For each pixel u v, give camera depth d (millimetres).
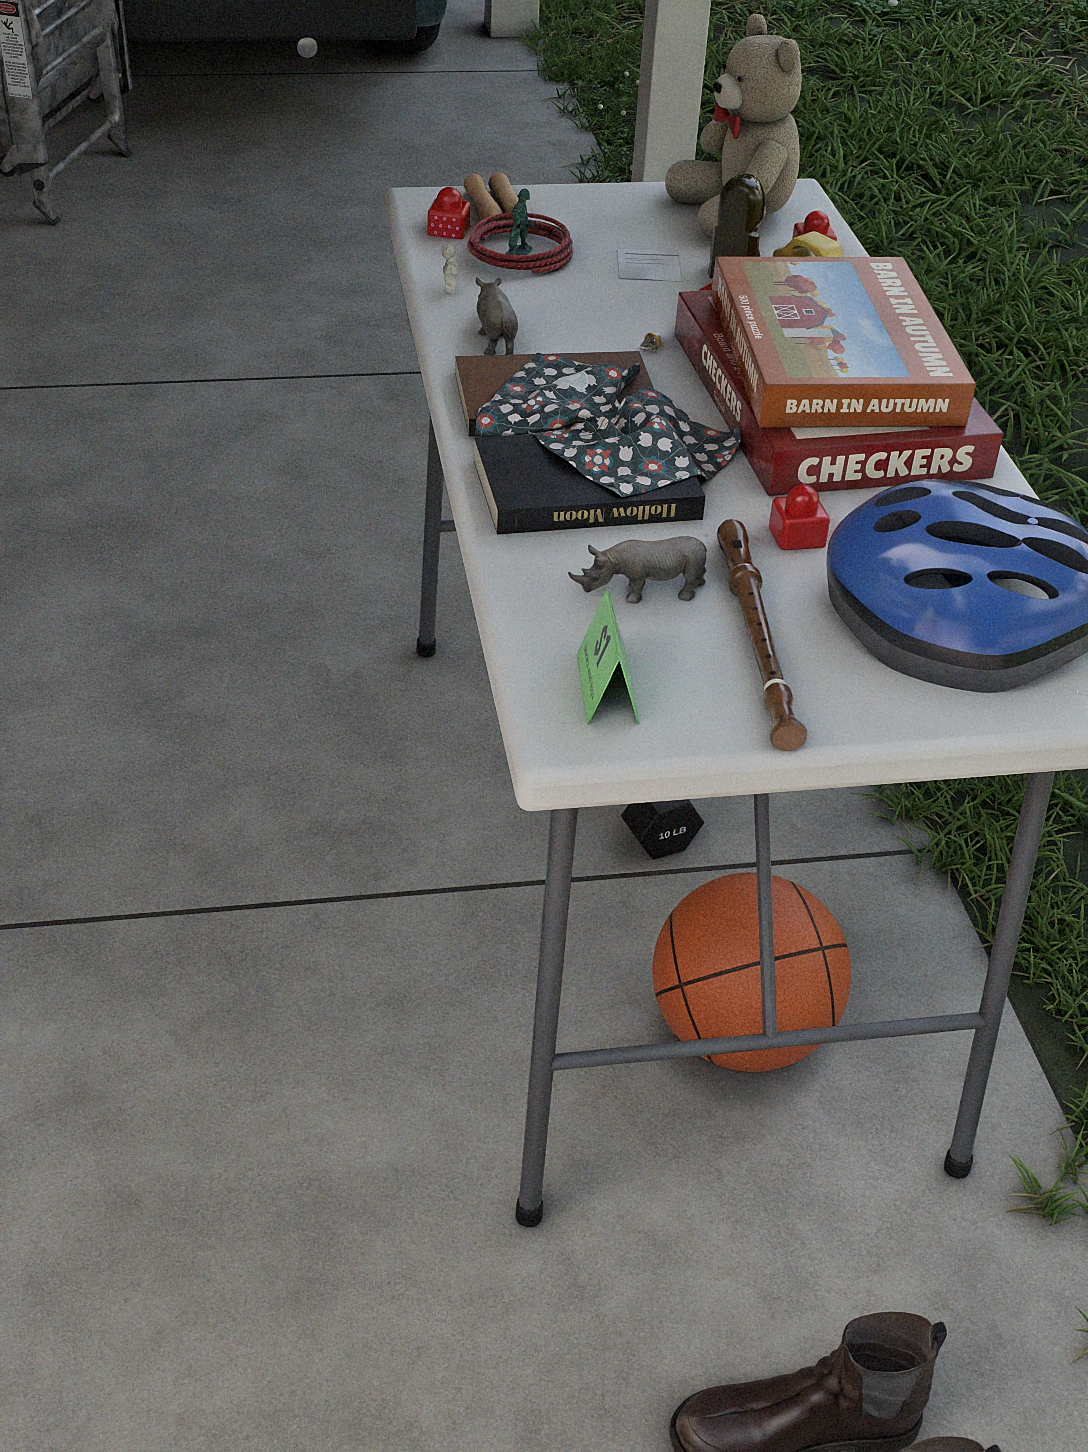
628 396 1856
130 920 2305
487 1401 1805
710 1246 1960
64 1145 2026
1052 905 2403
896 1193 2026
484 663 2766
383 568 2957
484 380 1913
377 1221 1966
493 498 1721
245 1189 1991
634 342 2043
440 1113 2085
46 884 2349
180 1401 1790
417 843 2442
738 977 2006
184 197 4092
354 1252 1934
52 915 2306
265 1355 1834
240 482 3145
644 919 2348
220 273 3792
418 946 2292
